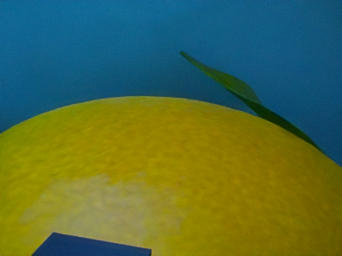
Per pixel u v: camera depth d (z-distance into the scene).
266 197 0.098
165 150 0.098
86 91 0.149
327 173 0.110
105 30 0.148
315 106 0.153
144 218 0.092
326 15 0.151
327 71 0.152
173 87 0.150
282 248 0.096
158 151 0.098
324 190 0.106
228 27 0.149
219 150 0.101
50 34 0.147
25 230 0.091
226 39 0.150
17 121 0.149
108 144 0.099
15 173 0.097
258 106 0.134
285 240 0.096
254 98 0.139
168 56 0.149
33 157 0.098
